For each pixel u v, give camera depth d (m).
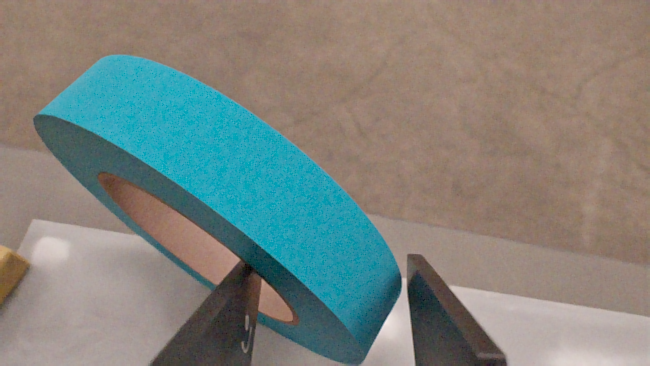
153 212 0.188
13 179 0.243
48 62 1.365
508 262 0.232
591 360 0.212
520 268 0.231
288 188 0.111
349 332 0.124
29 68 1.352
